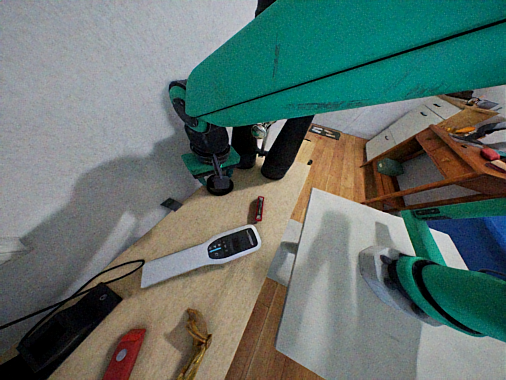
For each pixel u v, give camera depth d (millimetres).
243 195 343
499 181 679
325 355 213
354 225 381
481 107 1008
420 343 234
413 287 218
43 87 93
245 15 198
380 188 1293
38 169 111
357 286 282
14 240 118
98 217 177
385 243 354
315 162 1794
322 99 51
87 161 135
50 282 171
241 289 215
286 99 57
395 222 404
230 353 170
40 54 85
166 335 175
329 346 220
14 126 91
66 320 156
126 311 185
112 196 178
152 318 183
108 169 156
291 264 920
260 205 300
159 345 169
